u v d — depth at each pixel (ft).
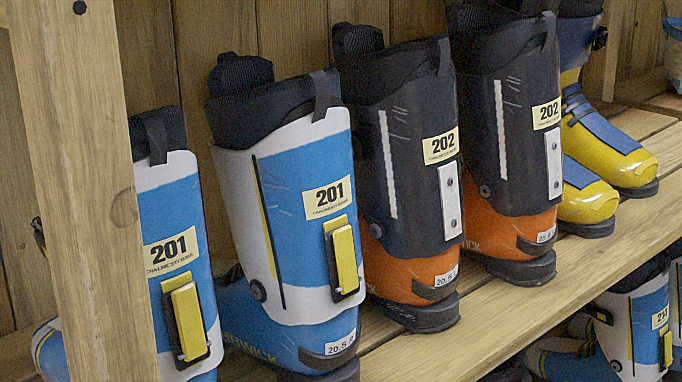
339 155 2.295
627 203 3.729
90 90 1.456
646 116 4.792
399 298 2.815
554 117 2.919
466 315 2.925
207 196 3.471
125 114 1.518
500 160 2.906
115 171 1.534
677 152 4.274
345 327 2.438
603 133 3.840
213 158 2.330
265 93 2.162
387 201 2.650
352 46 2.746
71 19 1.397
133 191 1.572
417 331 2.827
